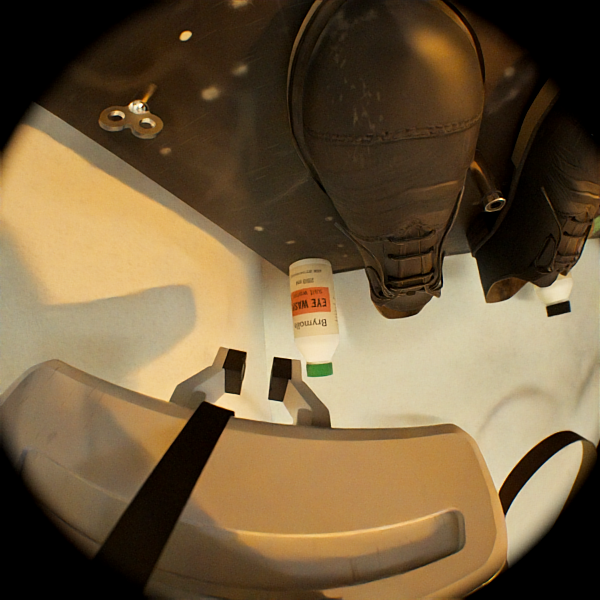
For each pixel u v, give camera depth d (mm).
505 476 220
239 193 154
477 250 213
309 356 276
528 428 226
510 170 117
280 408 371
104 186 137
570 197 69
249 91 77
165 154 103
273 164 129
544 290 200
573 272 231
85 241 124
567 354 219
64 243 106
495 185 95
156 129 64
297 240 240
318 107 65
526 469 152
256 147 113
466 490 51
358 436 72
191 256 250
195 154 110
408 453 66
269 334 401
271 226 206
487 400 266
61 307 103
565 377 214
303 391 98
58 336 98
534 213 106
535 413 227
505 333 274
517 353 261
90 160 119
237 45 53
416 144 65
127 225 165
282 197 165
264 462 57
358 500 50
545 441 159
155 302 193
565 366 218
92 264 131
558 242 93
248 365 336
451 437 73
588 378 188
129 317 162
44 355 85
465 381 285
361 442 69
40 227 86
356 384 340
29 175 69
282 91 79
